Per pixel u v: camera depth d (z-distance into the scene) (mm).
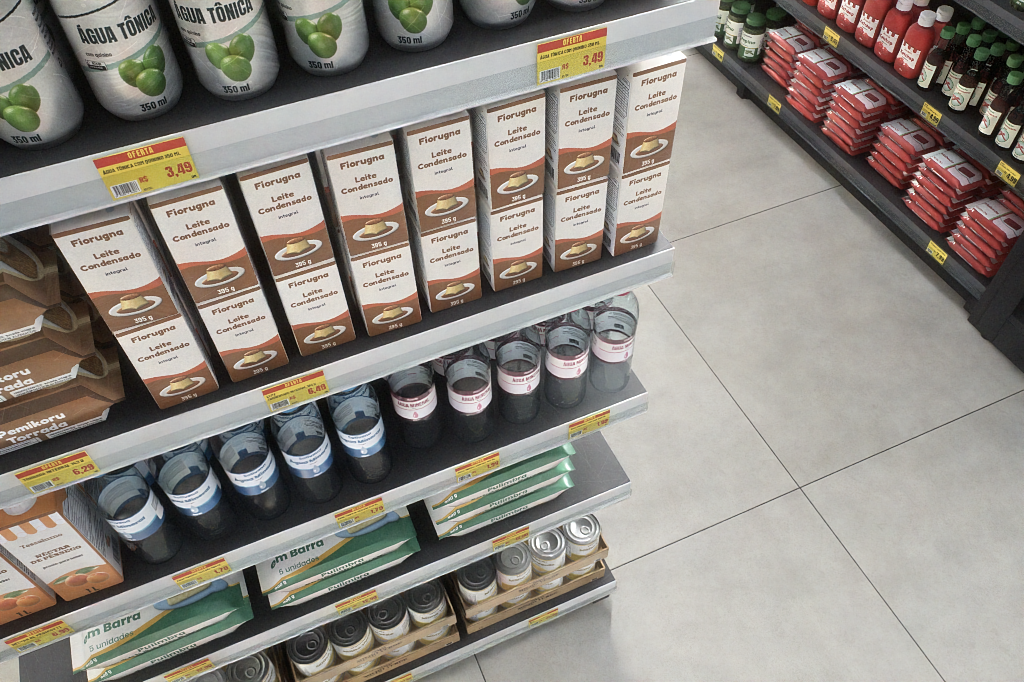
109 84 588
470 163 769
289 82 647
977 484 1954
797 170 2695
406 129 717
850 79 2561
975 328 2257
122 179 613
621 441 2050
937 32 2205
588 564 1613
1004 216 2131
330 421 1166
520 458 1168
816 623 1752
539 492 1329
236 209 924
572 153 814
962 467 1984
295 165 695
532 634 1750
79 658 1150
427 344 903
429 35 657
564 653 1723
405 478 1105
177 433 842
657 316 2308
